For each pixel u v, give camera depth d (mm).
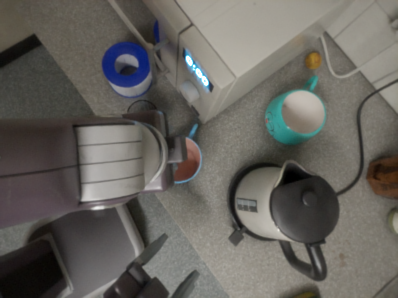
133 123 228
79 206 200
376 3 631
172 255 1528
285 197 480
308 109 688
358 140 741
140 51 651
